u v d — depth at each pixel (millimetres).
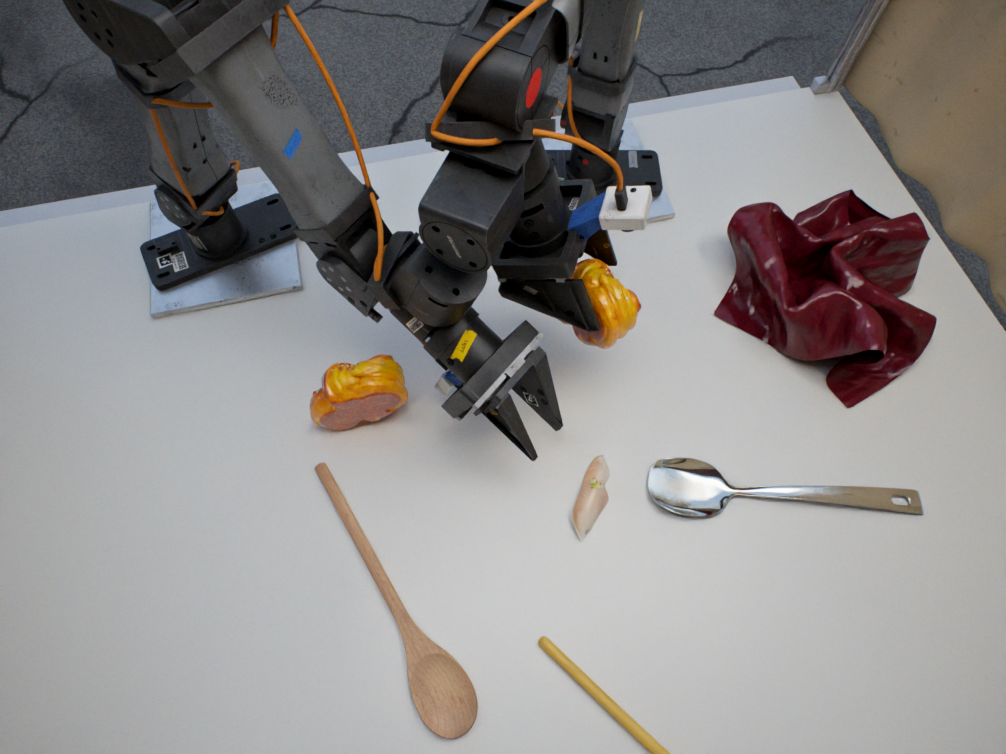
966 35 780
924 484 703
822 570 661
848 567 662
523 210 504
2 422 729
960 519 685
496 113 435
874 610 643
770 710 602
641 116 957
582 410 740
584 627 634
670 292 815
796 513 687
